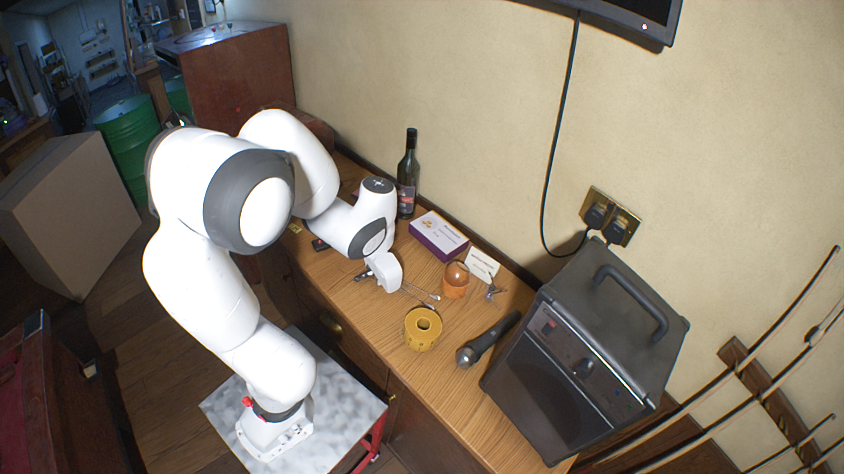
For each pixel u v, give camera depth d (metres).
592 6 0.356
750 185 0.283
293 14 1.206
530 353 0.504
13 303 2.046
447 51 0.769
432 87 0.878
